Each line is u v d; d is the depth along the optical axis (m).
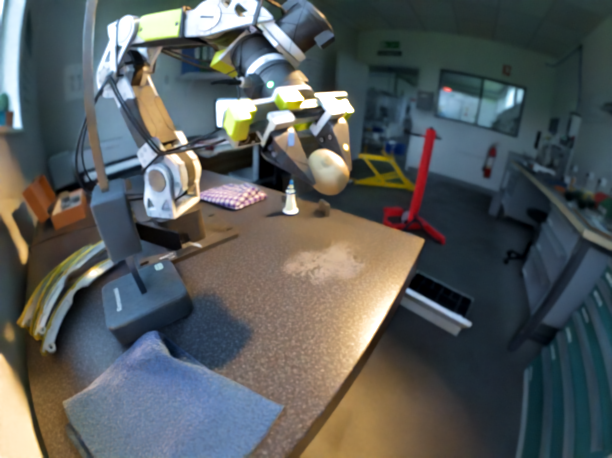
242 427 0.147
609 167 0.998
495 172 3.502
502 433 0.629
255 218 0.483
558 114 2.146
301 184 2.768
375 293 0.312
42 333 0.150
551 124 1.717
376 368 1.019
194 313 0.258
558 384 0.541
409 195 3.169
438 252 1.941
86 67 0.106
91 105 0.126
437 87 3.480
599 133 1.130
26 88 0.449
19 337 0.158
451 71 3.230
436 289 1.513
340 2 2.452
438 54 3.178
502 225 2.551
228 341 0.231
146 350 0.171
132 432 0.115
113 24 0.173
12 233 0.262
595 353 0.412
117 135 1.479
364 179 3.346
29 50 0.382
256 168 1.838
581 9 0.646
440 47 3.093
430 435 0.702
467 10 1.871
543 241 1.075
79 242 0.353
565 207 0.820
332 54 3.406
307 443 0.191
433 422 0.753
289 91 0.204
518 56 2.386
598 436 0.183
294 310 0.279
